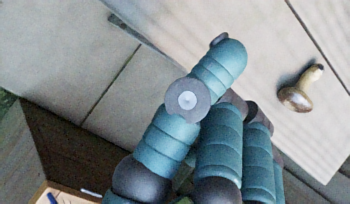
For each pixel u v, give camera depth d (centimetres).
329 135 45.1
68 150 95.4
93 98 121.0
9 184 82.6
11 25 98.9
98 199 80.2
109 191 12.4
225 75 12.3
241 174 12.4
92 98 120.8
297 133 41.2
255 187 12.9
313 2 33.7
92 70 116.7
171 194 124.9
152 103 134.6
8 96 106.2
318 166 46.8
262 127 15.1
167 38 27.1
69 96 116.2
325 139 45.0
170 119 12.1
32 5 99.6
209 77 12.3
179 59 28.4
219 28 29.2
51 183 71.9
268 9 31.2
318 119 42.3
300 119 40.4
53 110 115.3
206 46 29.3
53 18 103.8
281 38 33.5
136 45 121.3
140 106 132.3
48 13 102.6
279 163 16.6
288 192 109.2
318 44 36.8
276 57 34.2
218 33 29.4
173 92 12.2
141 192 11.9
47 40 105.5
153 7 25.4
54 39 106.4
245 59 12.5
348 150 49.3
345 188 98.7
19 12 98.6
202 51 29.3
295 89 34.2
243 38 31.0
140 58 124.1
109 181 95.2
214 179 11.5
